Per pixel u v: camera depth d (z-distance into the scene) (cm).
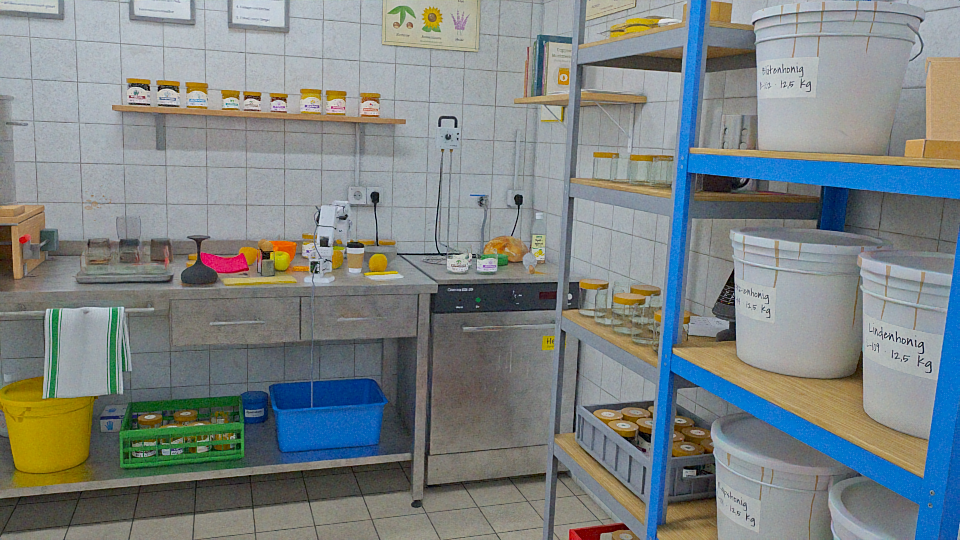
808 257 140.9
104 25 288.8
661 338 171.7
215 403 296.7
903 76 140.7
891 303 118.3
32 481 251.9
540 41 294.2
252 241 316.3
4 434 285.6
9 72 281.7
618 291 278.9
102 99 292.6
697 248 232.5
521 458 306.2
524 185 352.0
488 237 350.7
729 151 145.6
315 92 301.1
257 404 308.6
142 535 260.1
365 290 264.8
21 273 250.0
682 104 159.5
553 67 289.2
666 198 169.9
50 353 232.7
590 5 296.3
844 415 126.9
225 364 323.2
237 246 314.8
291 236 323.1
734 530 157.7
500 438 300.6
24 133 286.4
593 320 213.2
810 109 139.4
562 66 290.2
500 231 352.0
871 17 132.8
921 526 106.0
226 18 301.5
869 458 114.8
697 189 179.9
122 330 240.9
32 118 286.4
